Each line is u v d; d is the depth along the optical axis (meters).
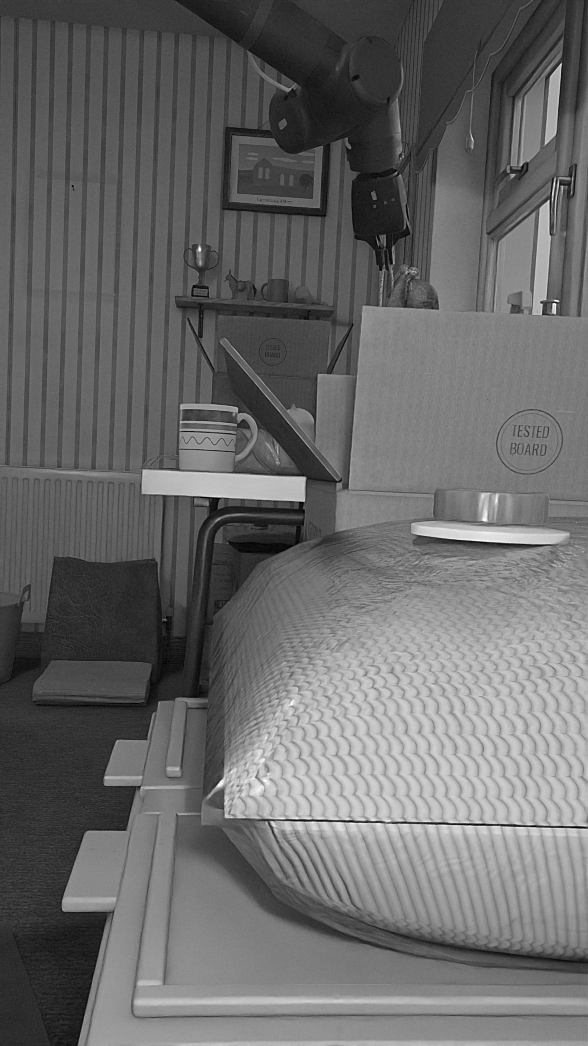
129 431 3.421
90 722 2.611
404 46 3.143
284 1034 0.264
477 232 2.570
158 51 3.339
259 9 1.263
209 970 0.295
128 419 3.418
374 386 0.681
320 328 1.678
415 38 2.953
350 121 1.401
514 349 0.676
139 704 2.823
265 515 1.273
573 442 0.697
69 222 3.355
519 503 0.364
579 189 1.900
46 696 2.733
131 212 3.369
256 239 3.409
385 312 0.666
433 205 2.566
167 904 0.325
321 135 1.466
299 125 1.448
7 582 3.384
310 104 1.420
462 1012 0.276
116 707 2.785
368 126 1.532
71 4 3.182
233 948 0.309
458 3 2.166
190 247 3.393
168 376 3.418
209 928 0.321
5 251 3.345
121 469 3.428
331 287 3.441
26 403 3.386
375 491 0.704
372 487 0.703
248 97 3.374
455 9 2.193
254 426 1.258
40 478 3.368
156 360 3.411
